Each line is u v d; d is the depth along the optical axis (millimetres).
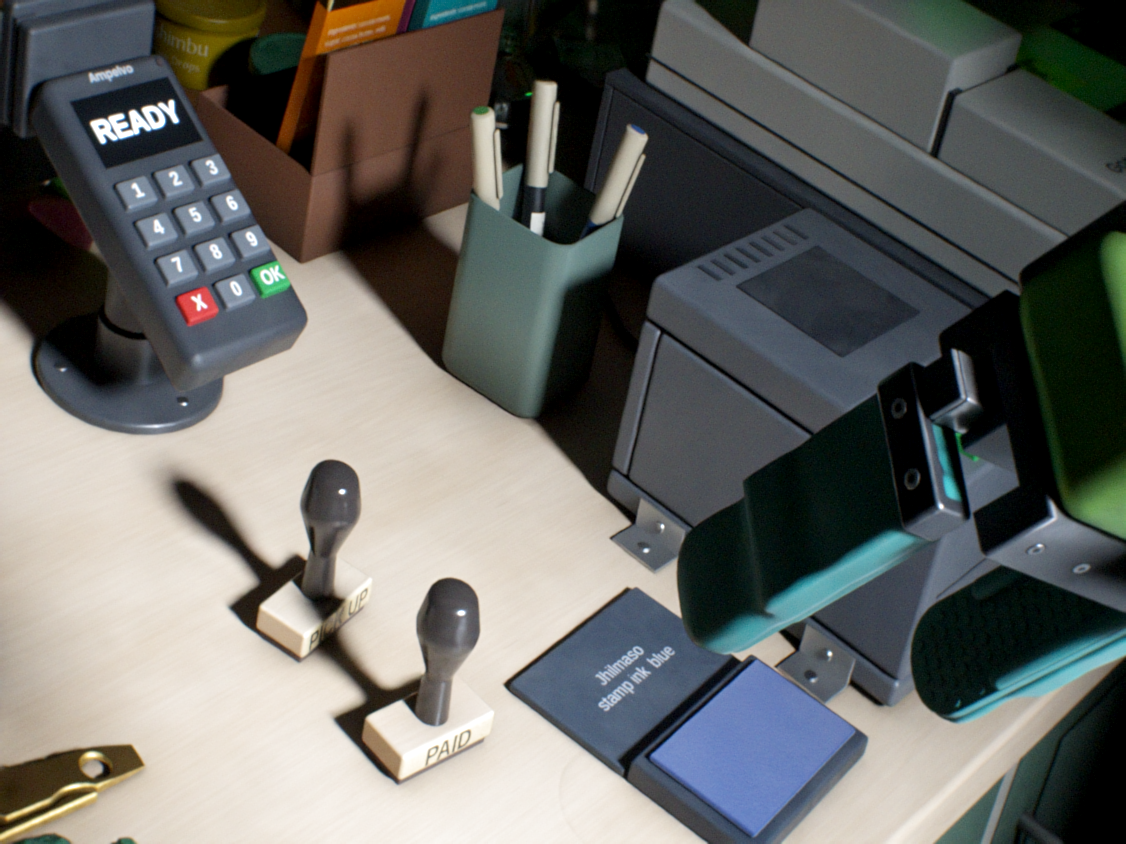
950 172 1129
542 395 1116
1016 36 1168
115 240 983
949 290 1131
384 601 970
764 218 1202
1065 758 1205
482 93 1271
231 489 1011
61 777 824
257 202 1211
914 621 967
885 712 993
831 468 463
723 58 1209
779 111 1192
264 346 1003
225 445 1039
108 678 884
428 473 1062
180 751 859
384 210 1241
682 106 1241
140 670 893
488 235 1095
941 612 556
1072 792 1259
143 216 989
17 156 1755
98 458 1006
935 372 446
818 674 1001
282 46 1597
